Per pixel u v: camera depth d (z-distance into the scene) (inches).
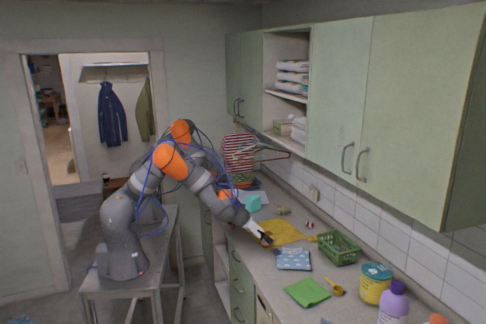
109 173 175.81
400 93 44.87
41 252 113.95
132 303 106.90
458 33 36.48
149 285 70.38
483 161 40.44
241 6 110.50
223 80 115.87
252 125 96.87
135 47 103.58
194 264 133.81
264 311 72.00
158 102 110.58
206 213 115.93
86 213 140.33
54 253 114.73
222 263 109.93
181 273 112.87
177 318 100.72
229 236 85.06
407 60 43.14
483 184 41.68
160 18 104.02
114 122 166.21
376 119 49.64
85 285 70.69
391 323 51.72
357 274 70.54
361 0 68.58
